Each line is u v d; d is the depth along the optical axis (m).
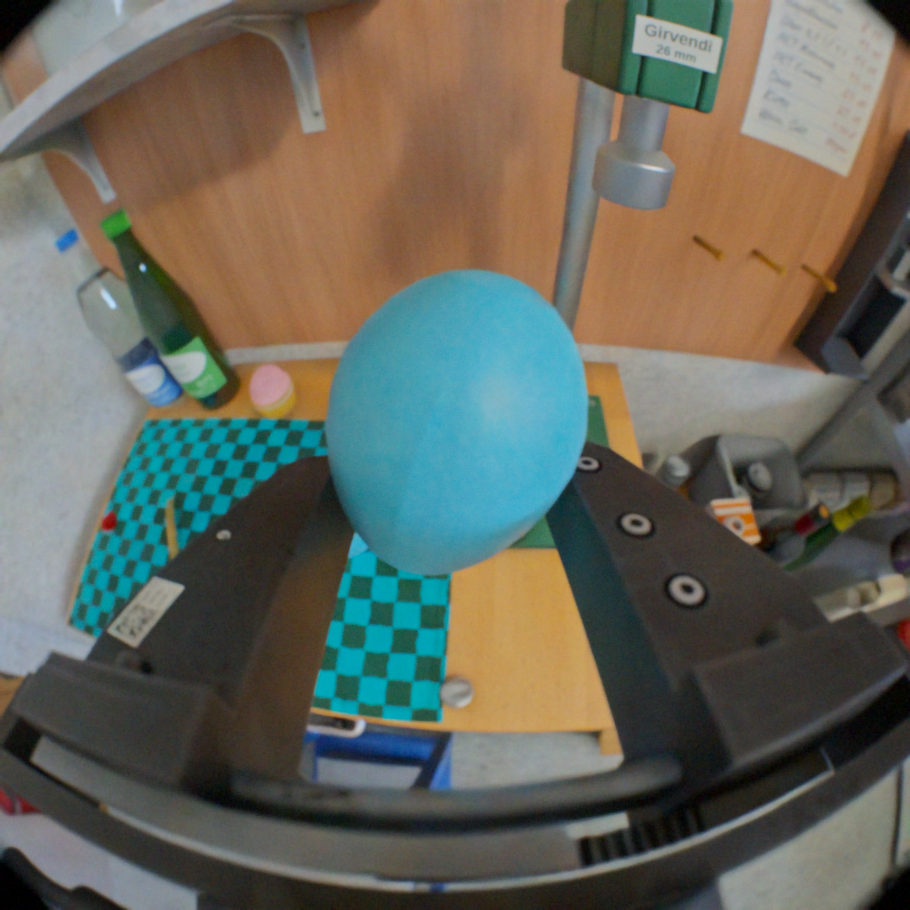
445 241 0.369
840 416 0.523
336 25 0.181
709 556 0.060
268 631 0.052
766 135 0.214
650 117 0.112
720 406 0.569
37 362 0.325
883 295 0.296
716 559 0.059
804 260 0.312
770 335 0.415
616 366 0.504
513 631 0.333
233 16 0.108
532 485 0.070
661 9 0.066
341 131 0.267
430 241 0.370
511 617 0.340
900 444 0.381
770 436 0.601
